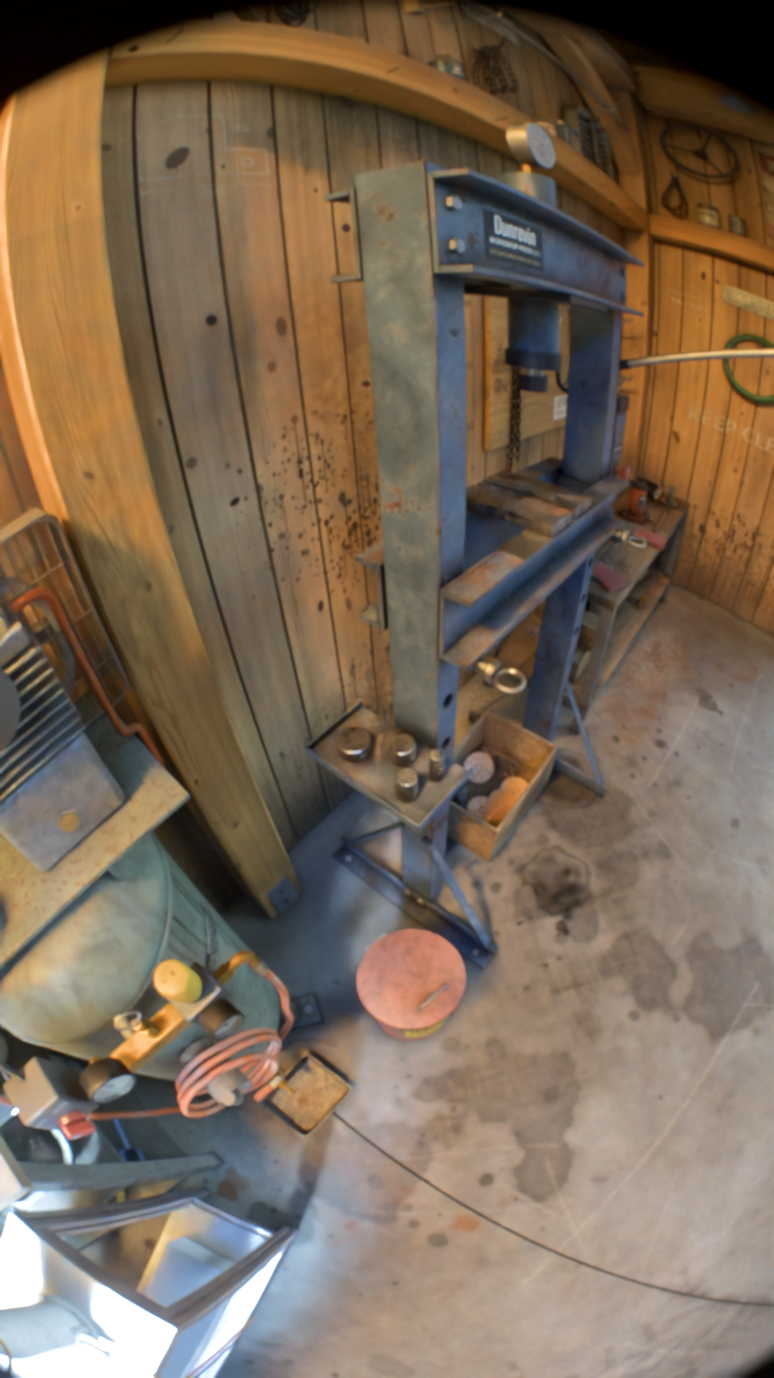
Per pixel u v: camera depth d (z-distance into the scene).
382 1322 0.573
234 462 0.814
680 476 2.152
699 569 2.421
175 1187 0.793
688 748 1.794
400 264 0.361
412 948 1.055
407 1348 0.488
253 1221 0.824
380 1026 1.240
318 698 1.373
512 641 2.021
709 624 2.331
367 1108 1.078
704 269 1.170
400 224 0.318
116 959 0.488
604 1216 0.754
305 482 0.967
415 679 0.833
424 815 0.833
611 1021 1.171
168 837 1.154
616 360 0.757
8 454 0.484
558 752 1.832
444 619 0.696
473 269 0.326
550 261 0.440
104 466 0.518
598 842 1.570
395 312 0.415
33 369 0.358
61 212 0.216
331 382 0.860
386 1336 0.530
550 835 1.607
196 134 0.268
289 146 0.385
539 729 1.622
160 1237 0.669
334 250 0.641
